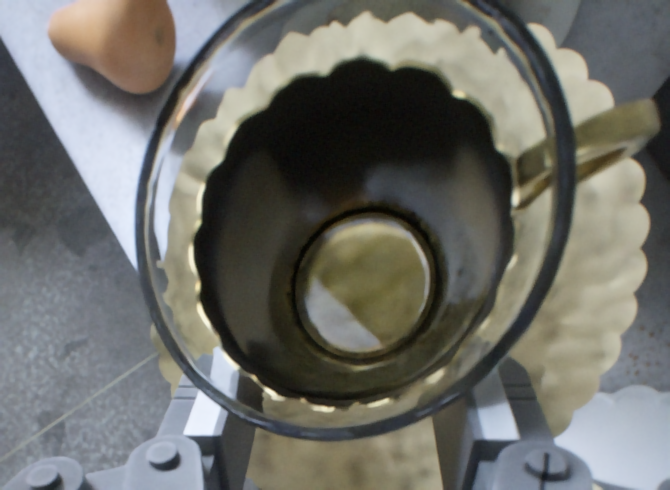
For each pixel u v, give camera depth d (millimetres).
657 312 357
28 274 1450
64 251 1425
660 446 350
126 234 438
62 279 1429
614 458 356
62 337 1434
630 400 351
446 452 100
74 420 1435
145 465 82
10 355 1470
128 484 79
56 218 1426
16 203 1450
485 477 79
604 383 365
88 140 440
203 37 416
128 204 434
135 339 1390
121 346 1399
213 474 89
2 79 1447
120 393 1404
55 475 80
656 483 351
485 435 80
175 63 422
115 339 1402
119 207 437
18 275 1456
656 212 355
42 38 446
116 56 378
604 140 67
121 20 363
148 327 1381
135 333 1389
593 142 67
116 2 361
